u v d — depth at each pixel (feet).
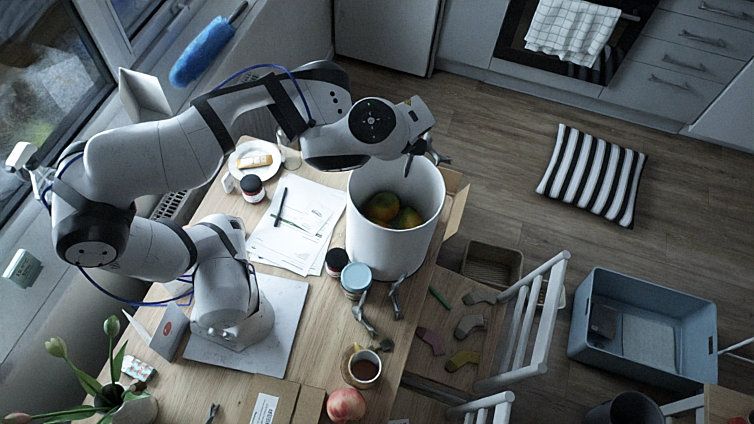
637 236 7.833
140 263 2.851
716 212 8.122
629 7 6.970
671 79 7.842
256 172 5.206
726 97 7.729
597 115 9.096
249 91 2.522
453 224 6.193
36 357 4.101
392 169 4.417
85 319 4.599
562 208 8.043
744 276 7.548
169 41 5.483
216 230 3.342
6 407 3.926
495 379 4.629
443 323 5.459
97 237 2.326
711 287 7.433
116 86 4.966
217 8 5.881
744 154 8.773
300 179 5.177
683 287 7.416
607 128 8.947
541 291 7.249
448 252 7.563
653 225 7.948
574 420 6.405
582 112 9.118
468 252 7.409
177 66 4.997
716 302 7.313
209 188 5.549
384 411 4.081
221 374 4.179
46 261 4.177
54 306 3.986
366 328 4.428
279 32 6.904
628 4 6.940
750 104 7.689
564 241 7.737
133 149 2.281
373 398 4.130
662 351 6.880
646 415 5.889
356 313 4.295
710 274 7.543
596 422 5.961
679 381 6.205
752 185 8.432
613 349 6.885
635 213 8.050
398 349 4.344
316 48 8.608
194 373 4.174
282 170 5.251
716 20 6.855
